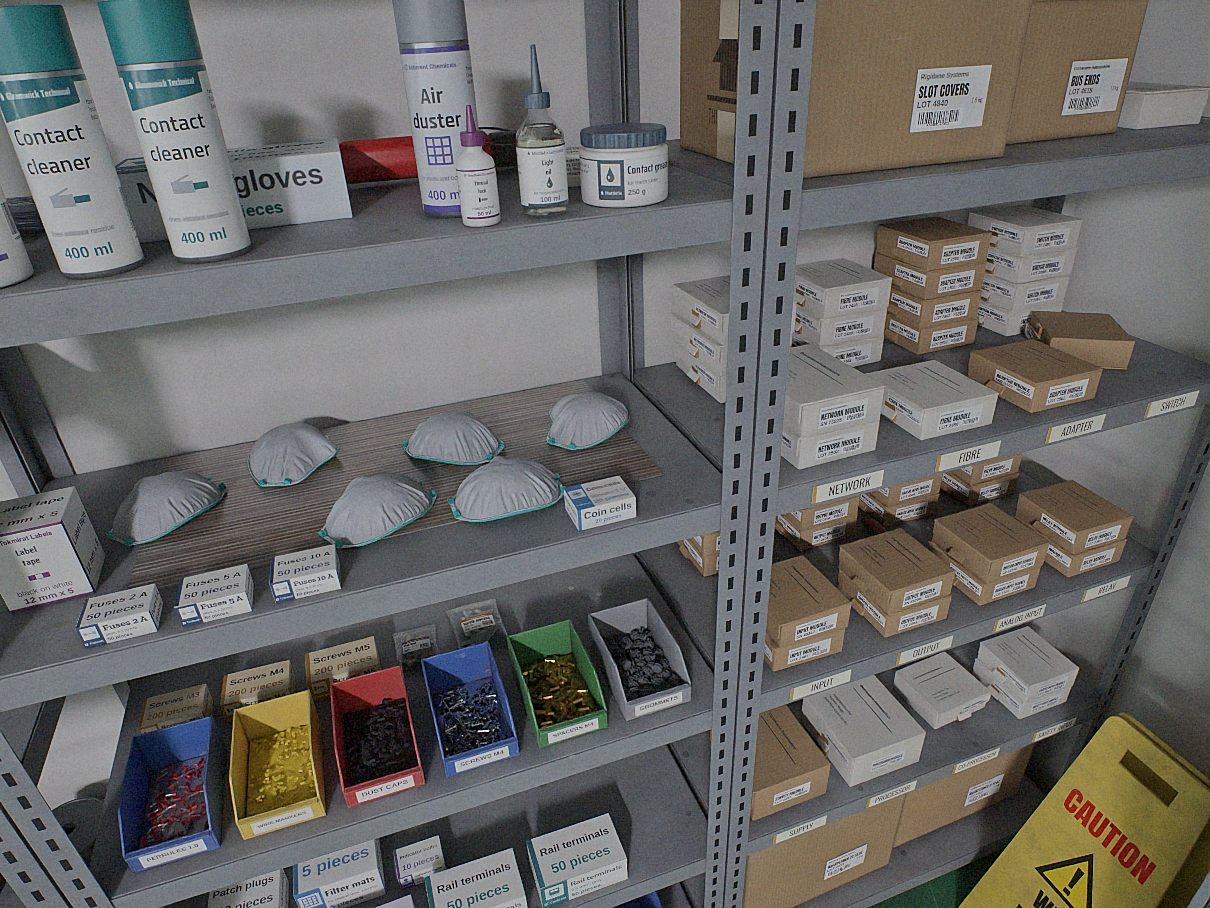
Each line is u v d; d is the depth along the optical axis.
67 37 0.575
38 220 0.810
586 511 0.916
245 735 1.113
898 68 0.832
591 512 0.919
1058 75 0.985
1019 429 1.096
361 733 1.124
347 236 0.720
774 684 1.185
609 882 1.293
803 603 1.197
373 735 1.120
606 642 1.259
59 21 0.567
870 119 0.849
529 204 0.740
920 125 0.870
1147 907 1.310
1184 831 1.262
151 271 0.647
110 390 1.081
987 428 1.099
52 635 0.804
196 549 0.926
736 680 1.131
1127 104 1.091
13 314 0.615
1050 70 0.977
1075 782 1.441
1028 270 1.342
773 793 1.368
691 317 1.220
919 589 1.233
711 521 0.973
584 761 1.104
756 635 1.099
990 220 1.364
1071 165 0.907
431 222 0.754
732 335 0.853
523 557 0.900
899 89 0.843
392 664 1.261
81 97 0.590
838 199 0.822
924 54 0.833
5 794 0.810
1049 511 1.377
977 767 1.678
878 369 1.294
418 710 1.173
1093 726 1.605
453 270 0.719
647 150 0.748
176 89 0.597
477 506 0.943
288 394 1.169
